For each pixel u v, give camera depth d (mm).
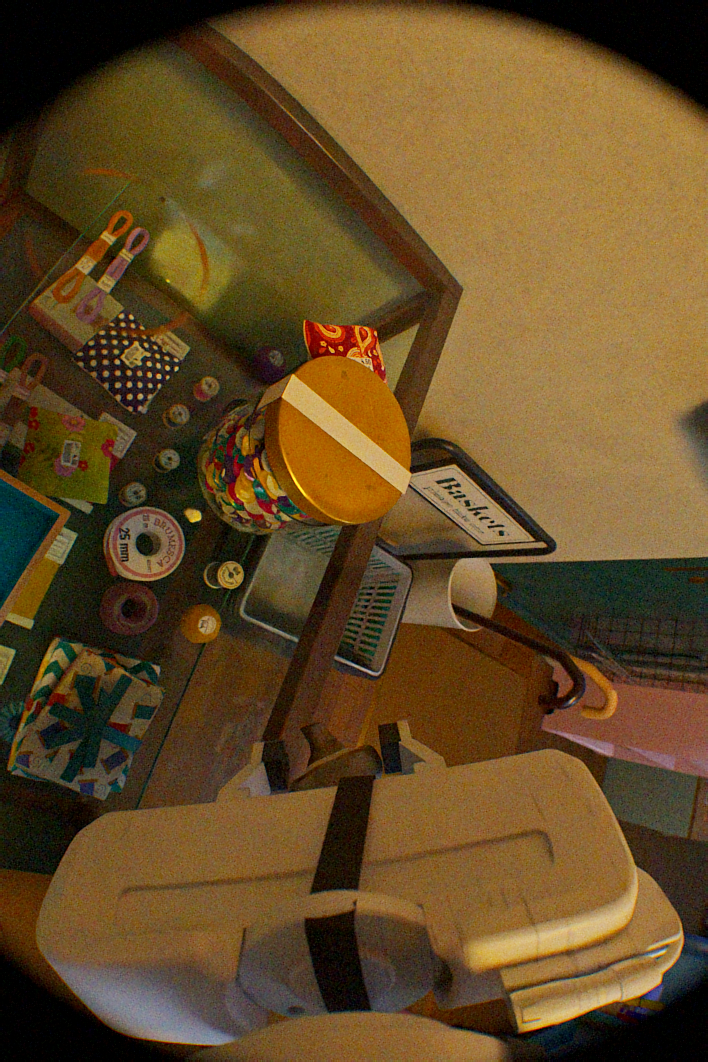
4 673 605
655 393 688
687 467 807
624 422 767
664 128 378
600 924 120
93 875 148
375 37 386
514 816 158
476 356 748
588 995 108
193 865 152
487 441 940
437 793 173
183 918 135
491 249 573
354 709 1595
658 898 131
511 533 967
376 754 226
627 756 2653
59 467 451
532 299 619
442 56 389
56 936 118
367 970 124
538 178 474
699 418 698
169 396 785
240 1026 120
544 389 763
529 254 561
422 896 134
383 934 123
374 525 473
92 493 474
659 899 131
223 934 124
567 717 2296
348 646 1295
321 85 447
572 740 2580
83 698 414
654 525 1008
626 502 968
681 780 2544
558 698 903
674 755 1883
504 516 911
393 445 310
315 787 208
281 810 173
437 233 576
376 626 1268
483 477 810
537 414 823
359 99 452
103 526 709
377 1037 79
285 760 228
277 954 122
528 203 503
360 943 124
